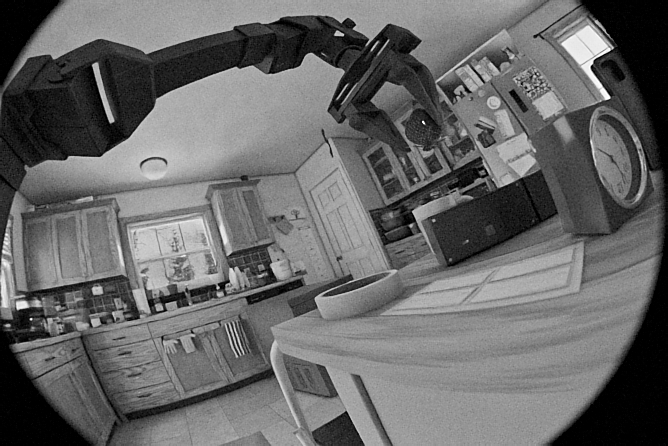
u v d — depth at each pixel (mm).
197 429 1081
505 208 266
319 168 3296
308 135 2818
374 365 143
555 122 117
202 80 1482
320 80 1933
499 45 1472
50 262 1454
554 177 140
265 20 1180
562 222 144
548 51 1369
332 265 3432
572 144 109
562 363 54
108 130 163
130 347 1428
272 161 3159
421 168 2476
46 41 556
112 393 1147
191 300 2265
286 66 278
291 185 3655
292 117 2358
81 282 1594
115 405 1113
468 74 1650
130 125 171
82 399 745
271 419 1167
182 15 930
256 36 198
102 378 1177
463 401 126
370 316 199
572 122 103
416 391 162
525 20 1402
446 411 138
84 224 1784
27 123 92
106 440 647
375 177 3052
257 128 2336
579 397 60
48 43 577
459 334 99
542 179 256
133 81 135
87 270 1665
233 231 2625
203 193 2924
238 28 192
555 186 142
